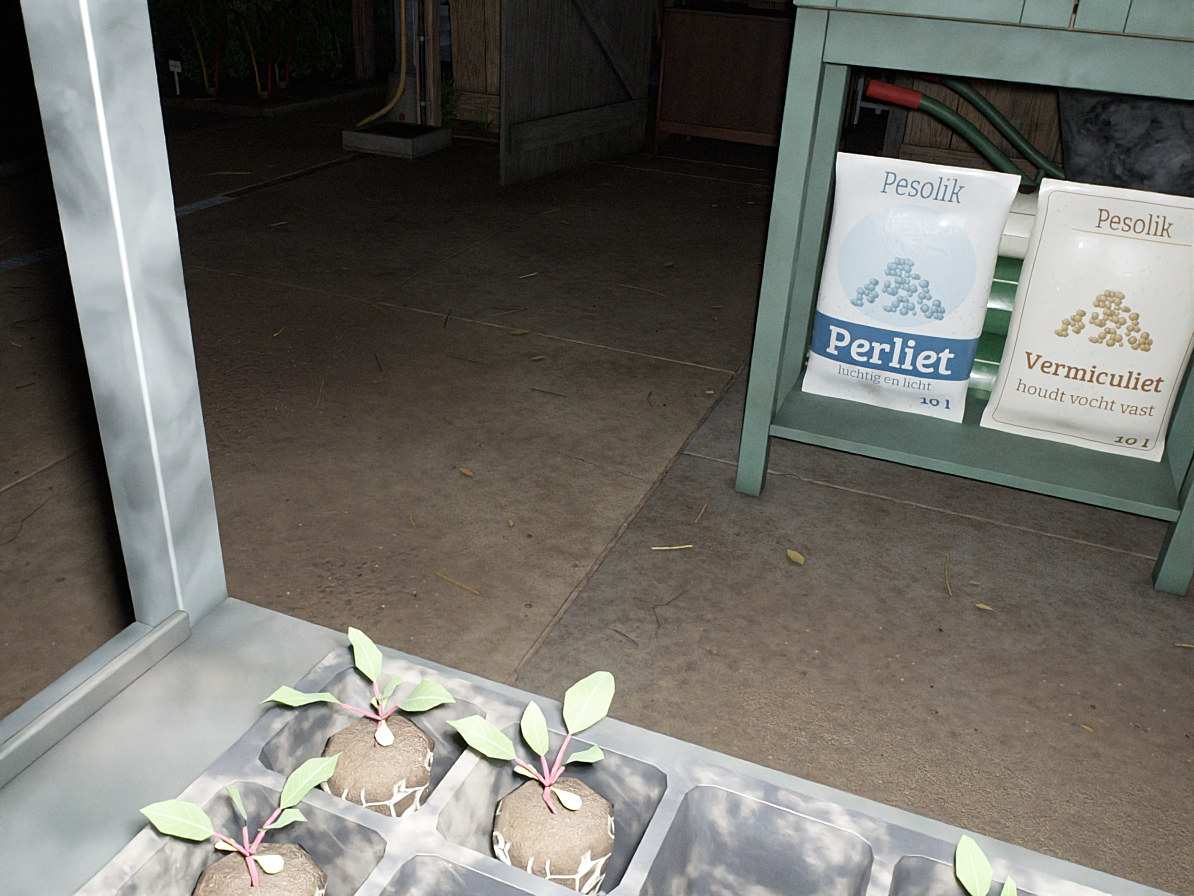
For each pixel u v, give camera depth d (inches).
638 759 12.74
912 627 57.27
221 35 187.87
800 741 48.71
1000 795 46.22
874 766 47.47
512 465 71.72
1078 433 66.22
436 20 164.46
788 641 55.48
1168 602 60.74
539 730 11.83
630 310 101.53
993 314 71.69
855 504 69.32
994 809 45.45
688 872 12.61
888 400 70.05
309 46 215.54
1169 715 51.68
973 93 107.50
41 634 52.77
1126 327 60.36
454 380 84.03
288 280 104.33
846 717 50.37
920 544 65.17
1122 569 63.74
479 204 135.45
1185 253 58.22
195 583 17.95
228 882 11.04
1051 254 60.94
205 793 11.88
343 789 12.44
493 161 159.19
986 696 52.29
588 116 151.15
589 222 130.21
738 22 154.79
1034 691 52.76
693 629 56.06
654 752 12.86
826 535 65.56
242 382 81.56
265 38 184.30
